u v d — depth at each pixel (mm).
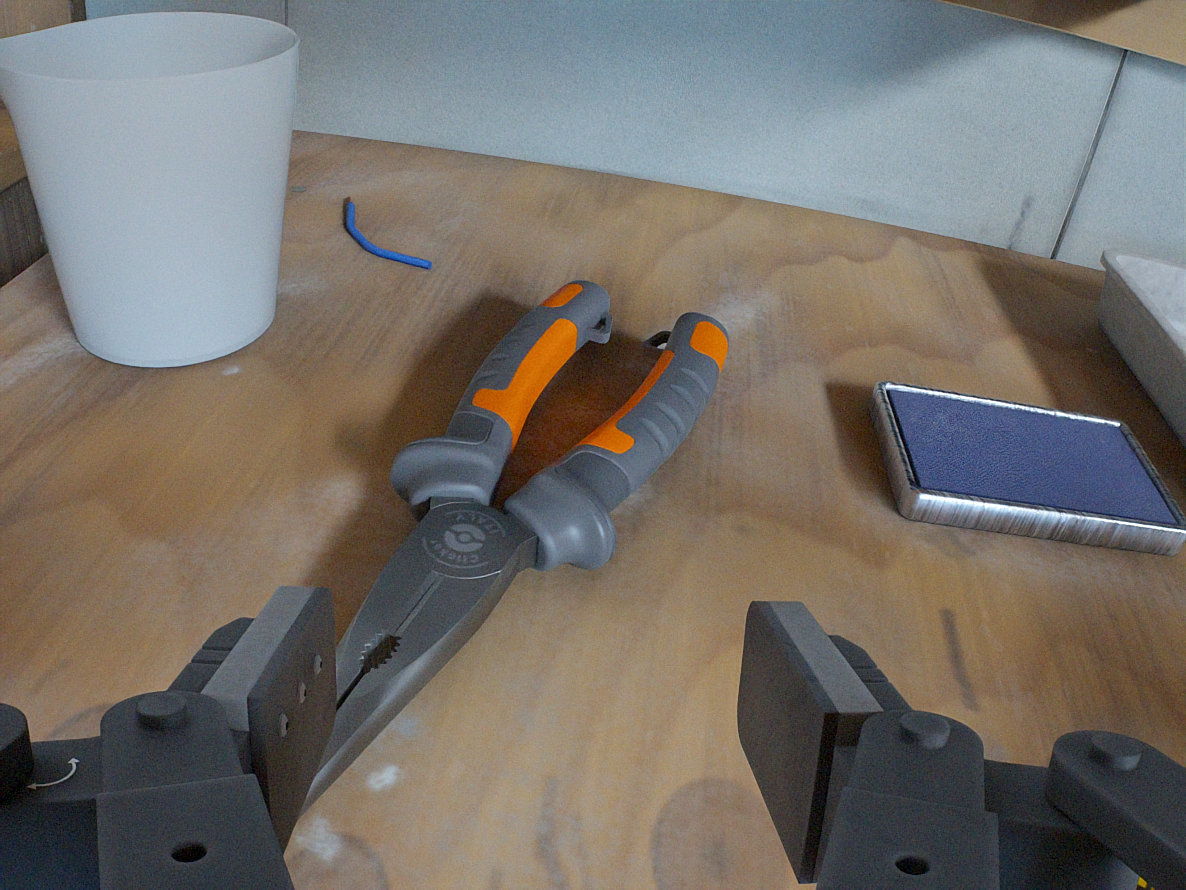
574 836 184
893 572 262
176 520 244
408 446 249
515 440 272
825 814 98
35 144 250
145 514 244
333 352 321
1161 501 289
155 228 266
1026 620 251
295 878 168
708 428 310
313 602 120
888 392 324
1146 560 280
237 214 280
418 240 402
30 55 276
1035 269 470
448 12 471
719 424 313
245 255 293
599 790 194
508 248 405
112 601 218
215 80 247
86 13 489
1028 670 236
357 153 482
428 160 484
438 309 354
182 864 56
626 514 270
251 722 93
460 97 497
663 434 269
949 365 368
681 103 484
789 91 472
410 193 444
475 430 257
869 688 111
